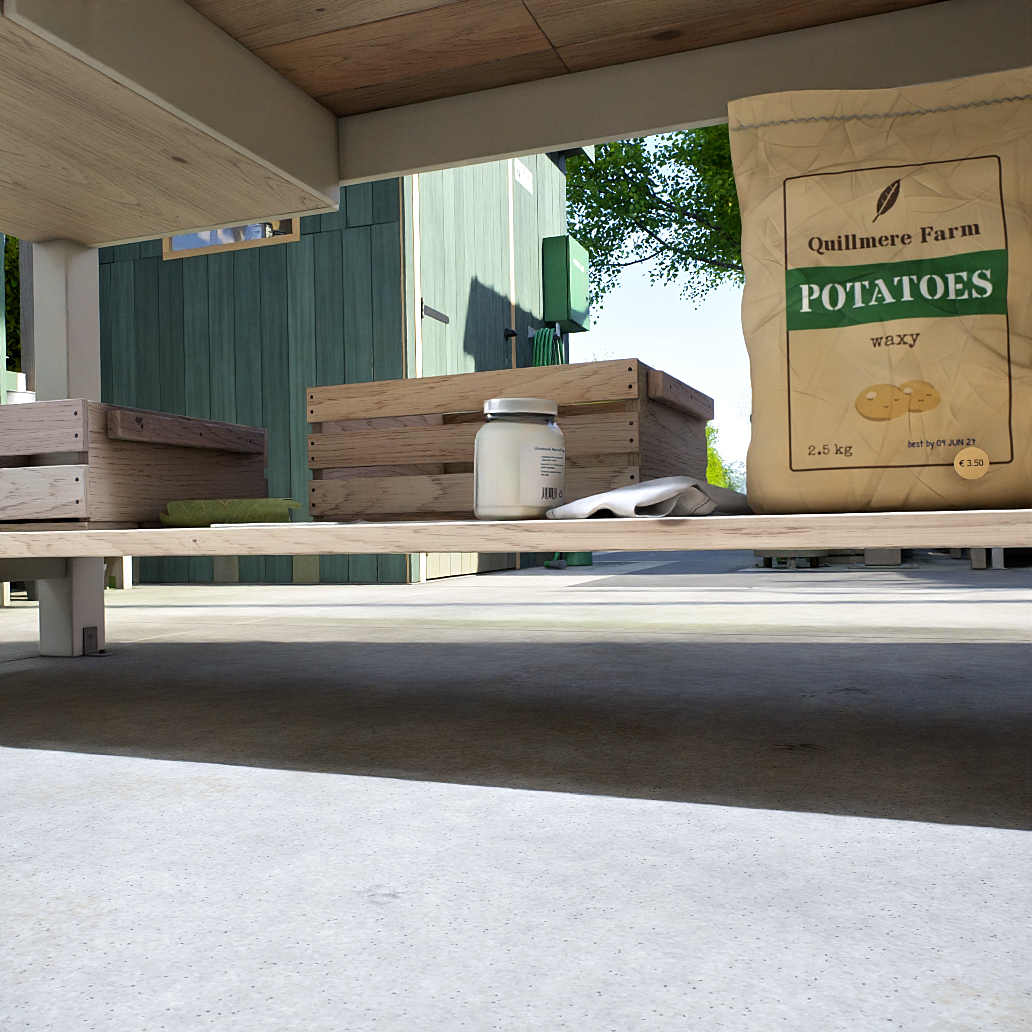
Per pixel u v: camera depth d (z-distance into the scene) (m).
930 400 0.673
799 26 1.143
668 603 2.288
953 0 1.089
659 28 1.142
